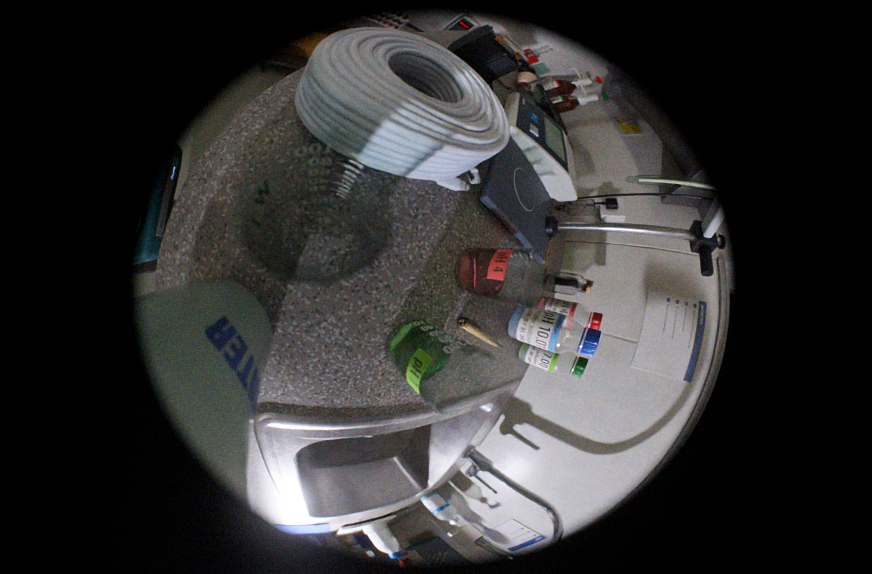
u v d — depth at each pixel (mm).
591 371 292
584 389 285
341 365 114
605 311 314
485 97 80
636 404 160
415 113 56
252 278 71
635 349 221
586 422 237
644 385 166
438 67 57
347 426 117
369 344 126
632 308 256
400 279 133
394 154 75
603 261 345
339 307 108
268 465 59
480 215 174
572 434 244
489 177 151
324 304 102
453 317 175
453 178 131
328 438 106
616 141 278
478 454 302
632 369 209
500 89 166
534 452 284
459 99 80
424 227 137
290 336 90
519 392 414
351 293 112
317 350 102
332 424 107
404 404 158
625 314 268
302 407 95
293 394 91
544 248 252
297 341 93
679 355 113
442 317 166
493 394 280
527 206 199
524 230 199
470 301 186
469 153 80
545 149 168
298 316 92
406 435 409
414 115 56
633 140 210
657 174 173
